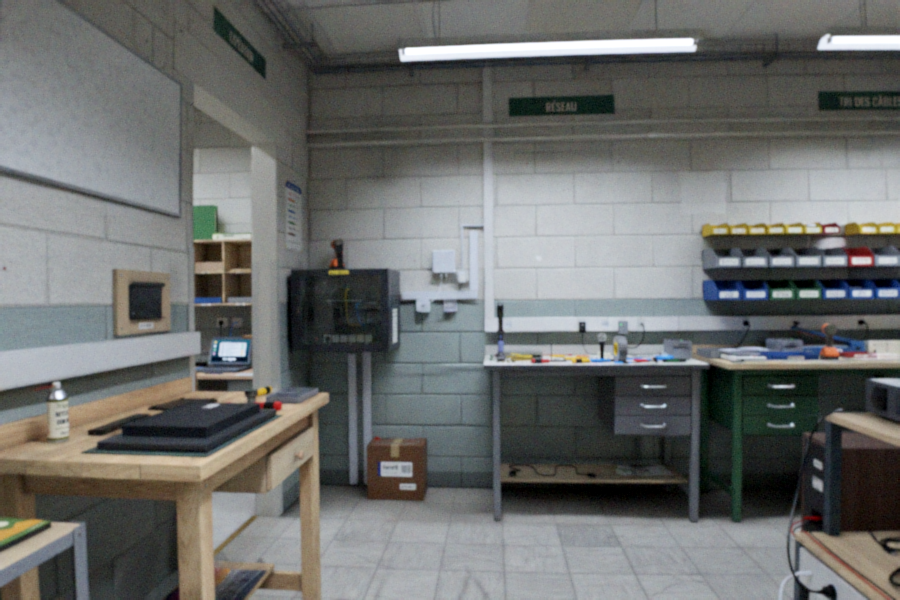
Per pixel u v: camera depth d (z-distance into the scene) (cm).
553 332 382.7
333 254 394.5
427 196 389.1
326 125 394.8
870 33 280.5
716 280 371.8
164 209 217.5
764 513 330.3
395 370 391.1
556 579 257.5
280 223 342.8
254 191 337.0
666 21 334.5
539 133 383.0
